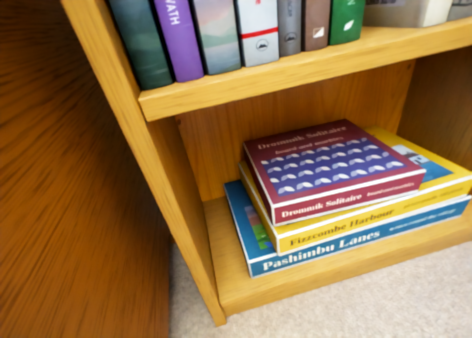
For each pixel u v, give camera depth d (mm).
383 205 355
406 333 361
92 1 143
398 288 414
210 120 473
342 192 331
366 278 437
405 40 200
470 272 415
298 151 426
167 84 198
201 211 497
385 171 344
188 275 503
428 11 210
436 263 438
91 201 241
